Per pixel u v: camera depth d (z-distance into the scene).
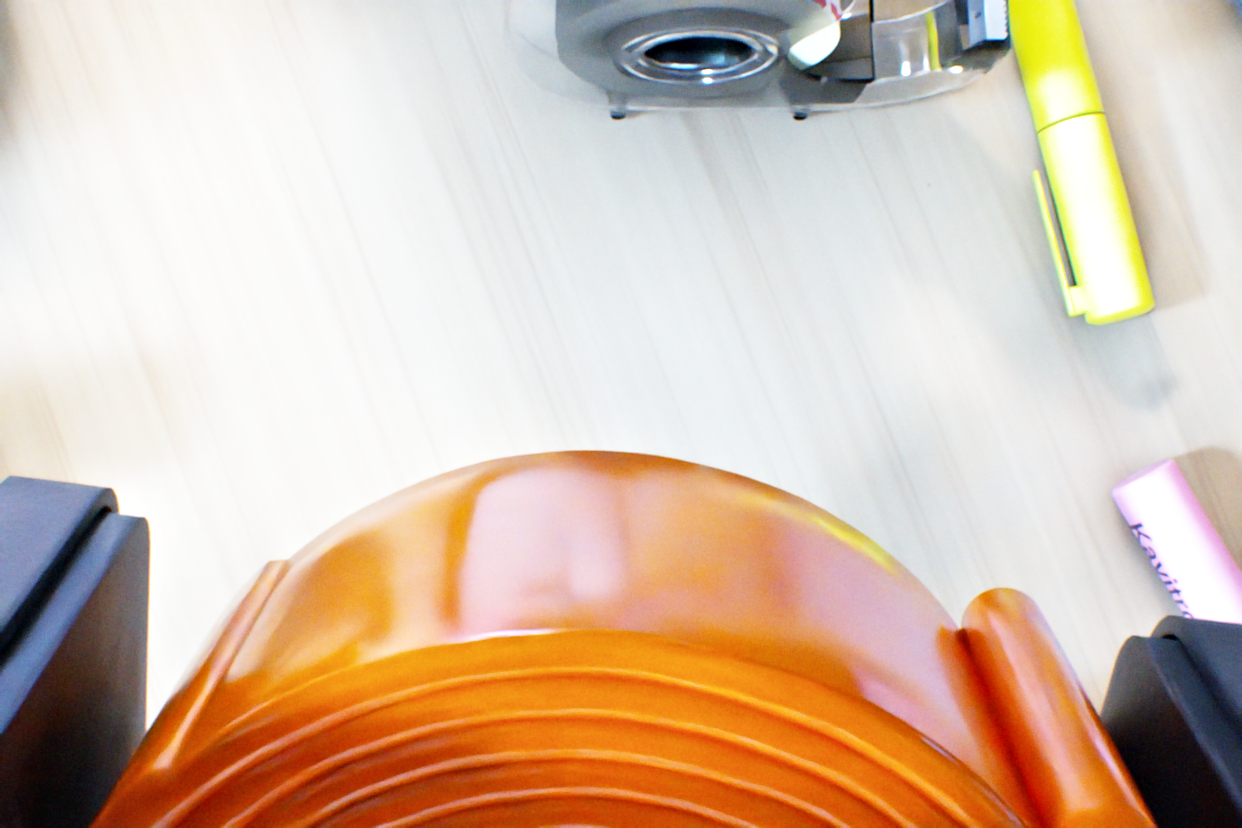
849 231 0.361
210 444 0.341
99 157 0.346
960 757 0.069
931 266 0.362
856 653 0.072
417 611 0.071
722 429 0.353
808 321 0.357
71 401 0.340
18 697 0.070
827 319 0.358
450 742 0.069
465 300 0.350
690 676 0.067
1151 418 0.363
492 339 0.350
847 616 0.076
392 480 0.344
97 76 0.348
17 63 0.347
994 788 0.070
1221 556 0.346
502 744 0.068
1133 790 0.072
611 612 0.069
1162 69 0.373
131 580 0.086
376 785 0.069
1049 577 0.356
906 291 0.360
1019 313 0.362
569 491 0.083
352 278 0.349
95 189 0.345
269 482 0.342
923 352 0.359
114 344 0.342
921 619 0.084
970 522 0.356
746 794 0.069
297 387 0.345
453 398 0.348
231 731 0.069
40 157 0.345
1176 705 0.083
